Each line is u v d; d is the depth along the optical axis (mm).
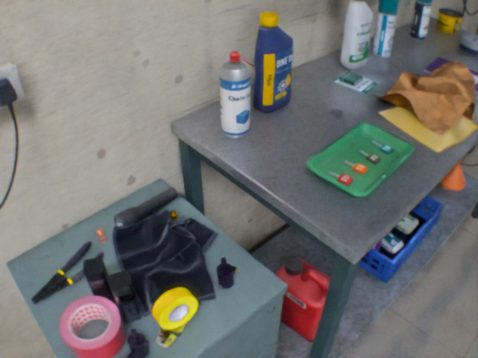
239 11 1027
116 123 949
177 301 740
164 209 999
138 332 774
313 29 1256
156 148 1071
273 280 869
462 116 1070
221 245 942
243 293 846
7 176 811
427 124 1021
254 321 846
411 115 1065
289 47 993
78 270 883
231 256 919
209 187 1292
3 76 672
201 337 769
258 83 1024
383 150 937
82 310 761
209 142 975
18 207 865
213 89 1105
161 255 901
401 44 1437
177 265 891
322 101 1113
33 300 811
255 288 855
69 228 977
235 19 1032
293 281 1224
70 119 859
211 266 898
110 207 1032
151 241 940
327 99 1121
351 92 1153
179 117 1073
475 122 1052
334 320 900
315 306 1166
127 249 930
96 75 851
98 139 936
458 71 1104
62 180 918
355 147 953
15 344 1034
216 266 898
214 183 1299
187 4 914
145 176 1092
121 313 768
